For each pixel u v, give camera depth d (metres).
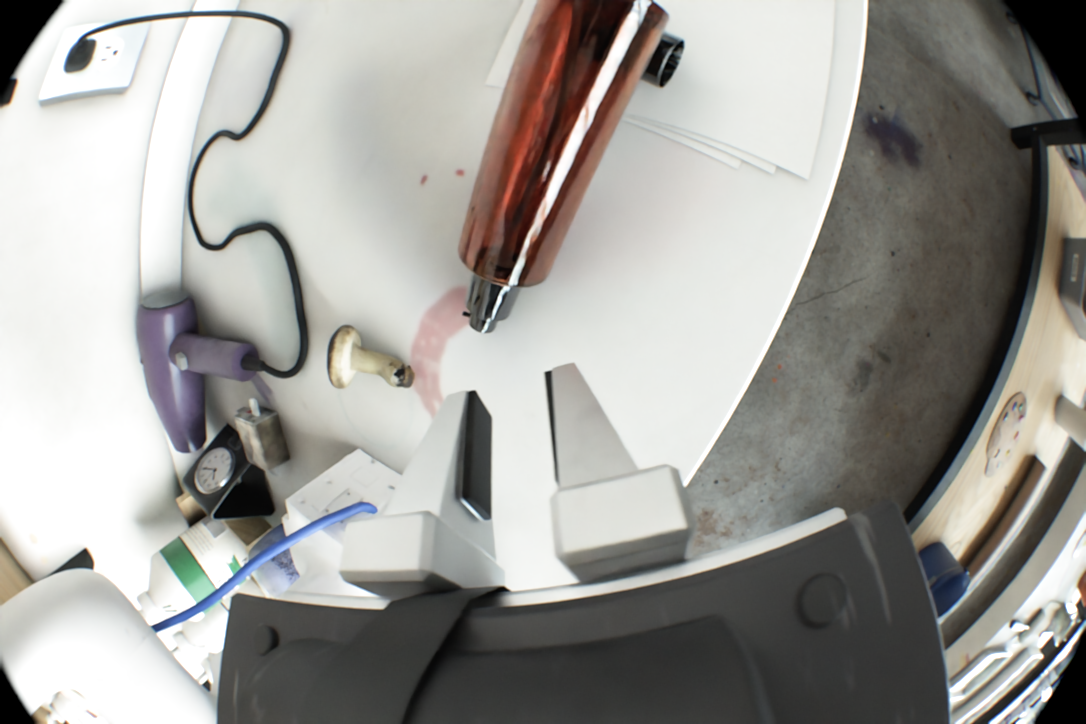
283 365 0.271
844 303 0.804
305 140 0.195
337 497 0.218
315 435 0.284
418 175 0.179
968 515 0.596
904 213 0.635
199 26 0.146
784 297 0.140
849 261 0.762
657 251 0.154
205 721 0.080
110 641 0.059
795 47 0.093
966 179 0.469
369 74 0.165
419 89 0.160
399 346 0.219
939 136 0.470
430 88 0.159
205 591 0.311
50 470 0.164
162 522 0.378
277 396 0.290
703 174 0.135
